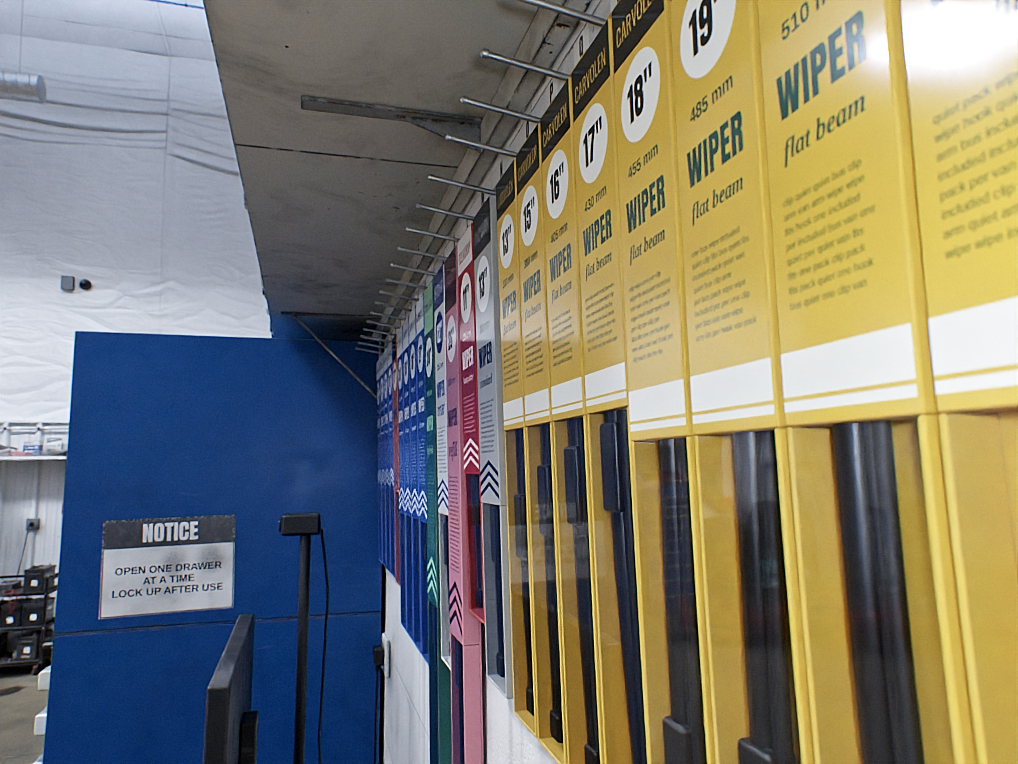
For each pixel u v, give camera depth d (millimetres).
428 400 1090
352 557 1827
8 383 8120
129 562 1700
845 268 255
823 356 265
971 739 214
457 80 760
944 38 218
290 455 1819
